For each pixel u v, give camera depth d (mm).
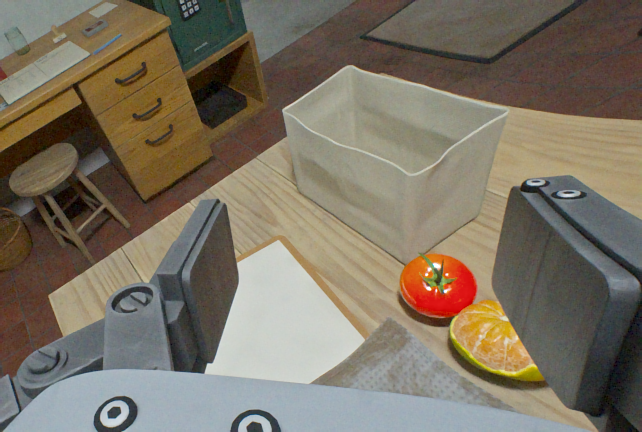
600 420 82
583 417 393
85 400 61
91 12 2018
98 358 86
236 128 2342
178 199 2117
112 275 683
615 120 567
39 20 2016
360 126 626
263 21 3077
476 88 1914
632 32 1829
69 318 654
